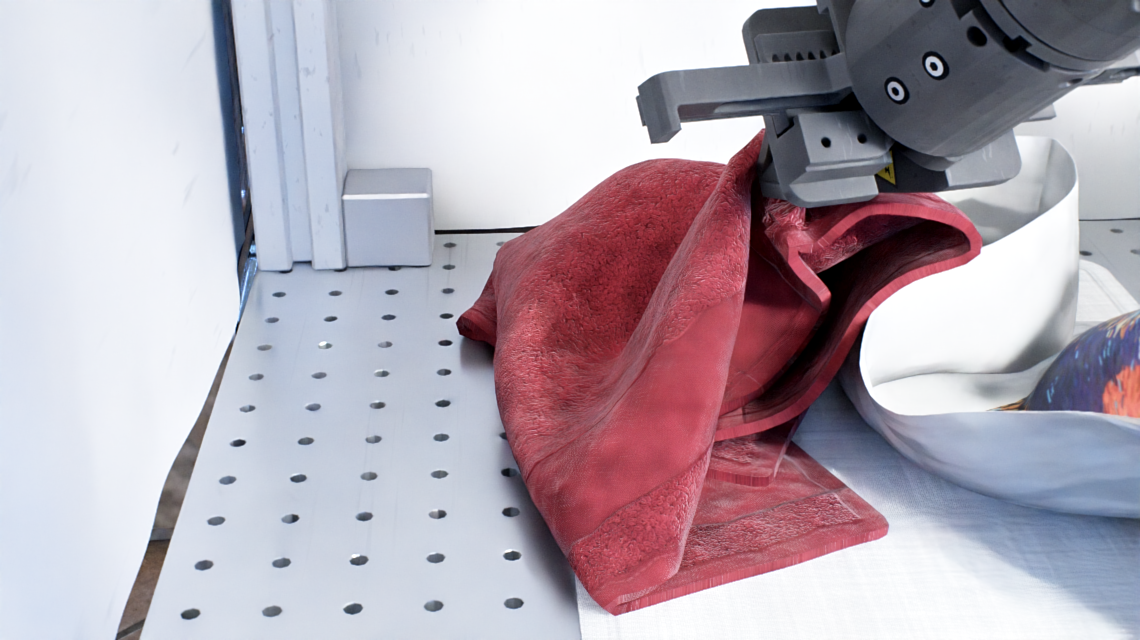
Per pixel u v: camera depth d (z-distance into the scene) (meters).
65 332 0.415
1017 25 0.365
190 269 0.565
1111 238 0.731
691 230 0.527
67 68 0.422
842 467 0.538
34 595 0.376
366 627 0.463
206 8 0.606
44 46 0.403
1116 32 0.355
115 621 0.460
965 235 0.506
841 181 0.442
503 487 0.533
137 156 0.501
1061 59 0.370
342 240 0.692
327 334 0.640
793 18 0.452
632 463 0.477
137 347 0.499
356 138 0.718
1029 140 0.643
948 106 0.402
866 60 0.415
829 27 0.455
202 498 0.527
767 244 0.537
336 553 0.497
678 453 0.478
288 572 0.488
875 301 0.509
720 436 0.522
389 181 0.700
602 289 0.575
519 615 0.468
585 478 0.481
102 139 0.458
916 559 0.488
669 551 0.468
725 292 0.499
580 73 0.716
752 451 0.532
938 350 0.547
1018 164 0.466
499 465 0.546
